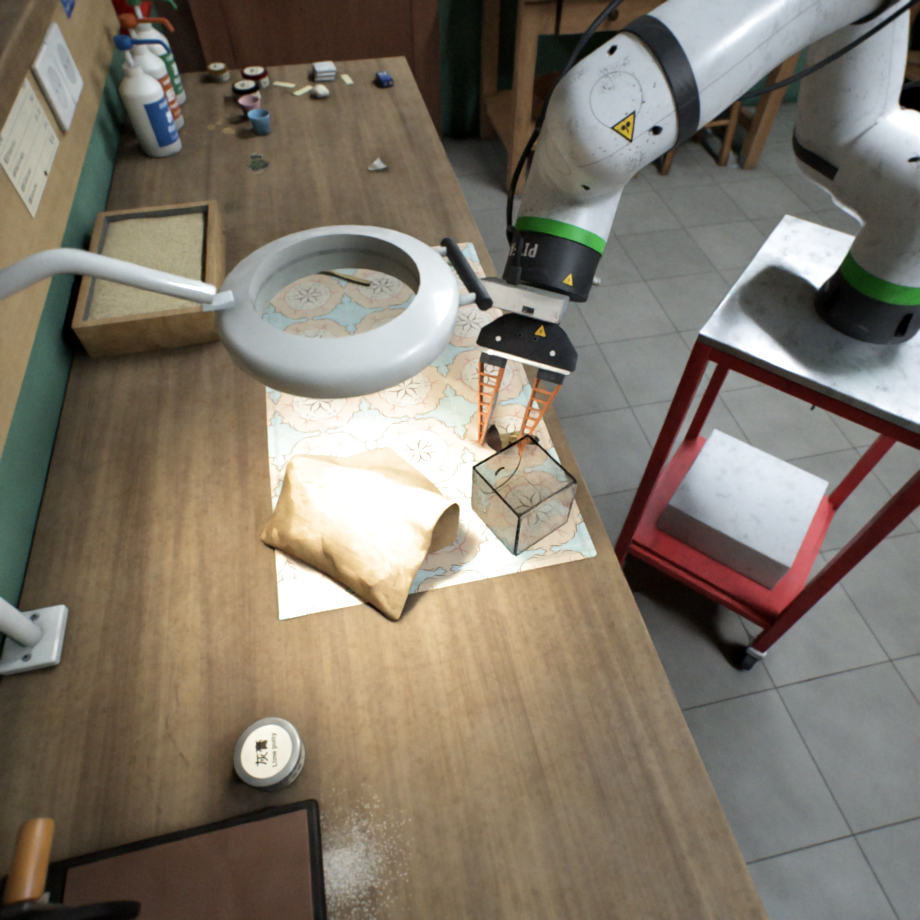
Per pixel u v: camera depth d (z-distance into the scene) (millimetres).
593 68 516
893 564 1646
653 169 2881
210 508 711
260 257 449
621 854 510
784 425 1937
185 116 1297
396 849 511
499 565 668
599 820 524
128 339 845
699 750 1365
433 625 628
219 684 591
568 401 1992
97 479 734
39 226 793
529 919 484
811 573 1628
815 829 1277
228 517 704
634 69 507
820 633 1529
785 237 1116
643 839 516
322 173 1161
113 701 581
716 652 1499
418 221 1065
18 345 693
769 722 1402
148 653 609
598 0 2209
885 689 1448
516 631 625
